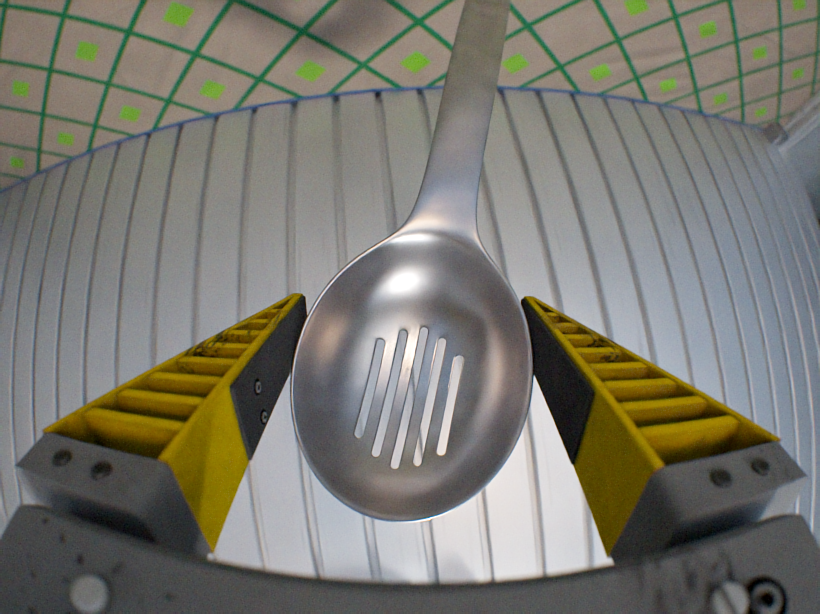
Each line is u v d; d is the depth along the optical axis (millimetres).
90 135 424
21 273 405
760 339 433
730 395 411
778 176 523
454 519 367
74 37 261
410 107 486
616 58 437
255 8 325
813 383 421
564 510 373
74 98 347
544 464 385
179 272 416
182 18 307
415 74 469
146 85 382
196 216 434
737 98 477
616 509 68
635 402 77
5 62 227
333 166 458
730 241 468
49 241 425
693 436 67
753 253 468
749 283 461
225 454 80
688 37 374
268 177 451
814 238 495
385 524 363
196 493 65
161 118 448
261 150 461
